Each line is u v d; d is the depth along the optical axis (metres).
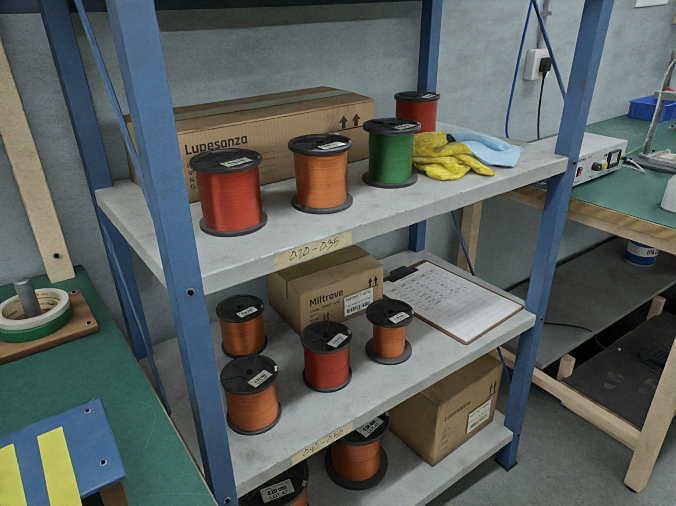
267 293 1.270
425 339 1.105
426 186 0.872
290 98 0.974
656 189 1.247
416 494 1.197
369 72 1.202
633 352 1.693
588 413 1.394
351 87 1.187
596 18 0.889
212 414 0.701
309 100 0.958
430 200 0.814
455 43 1.329
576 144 0.995
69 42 0.786
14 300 0.774
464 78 1.397
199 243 0.690
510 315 1.176
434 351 1.068
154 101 0.502
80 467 0.475
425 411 1.210
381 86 1.238
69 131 0.879
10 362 0.708
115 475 0.466
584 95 0.947
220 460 0.744
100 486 0.457
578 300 1.829
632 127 1.781
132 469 0.545
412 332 1.129
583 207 1.194
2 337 0.722
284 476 1.062
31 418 0.614
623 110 1.971
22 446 0.499
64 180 0.903
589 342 1.914
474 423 1.308
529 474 1.405
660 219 1.090
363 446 1.166
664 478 1.392
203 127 0.793
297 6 1.036
